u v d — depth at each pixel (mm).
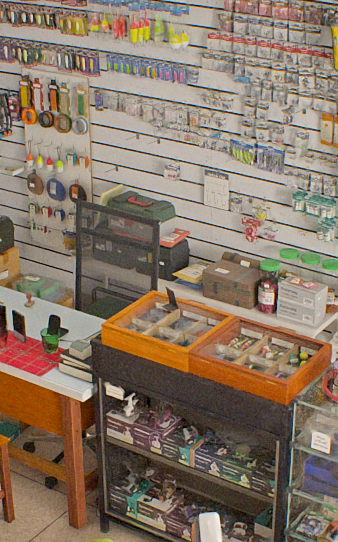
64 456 5036
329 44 5363
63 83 6336
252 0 5469
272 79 5586
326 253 5892
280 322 5846
